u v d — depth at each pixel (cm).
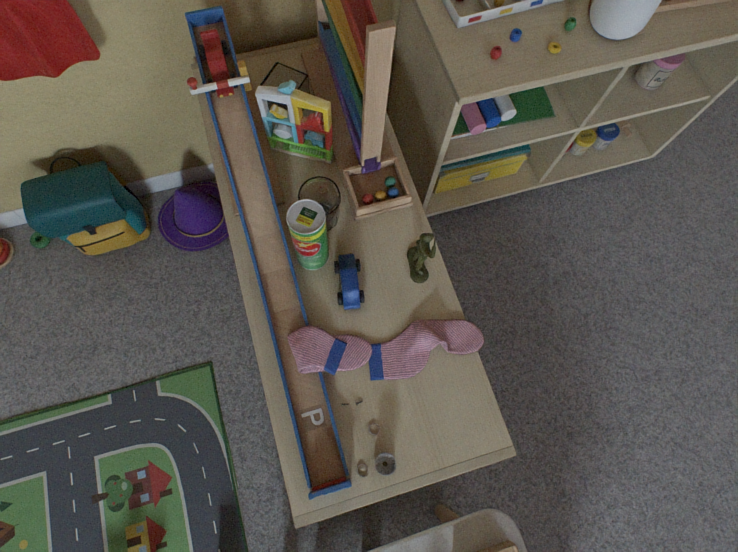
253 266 95.7
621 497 130.0
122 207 133.5
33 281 147.0
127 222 139.5
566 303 148.4
